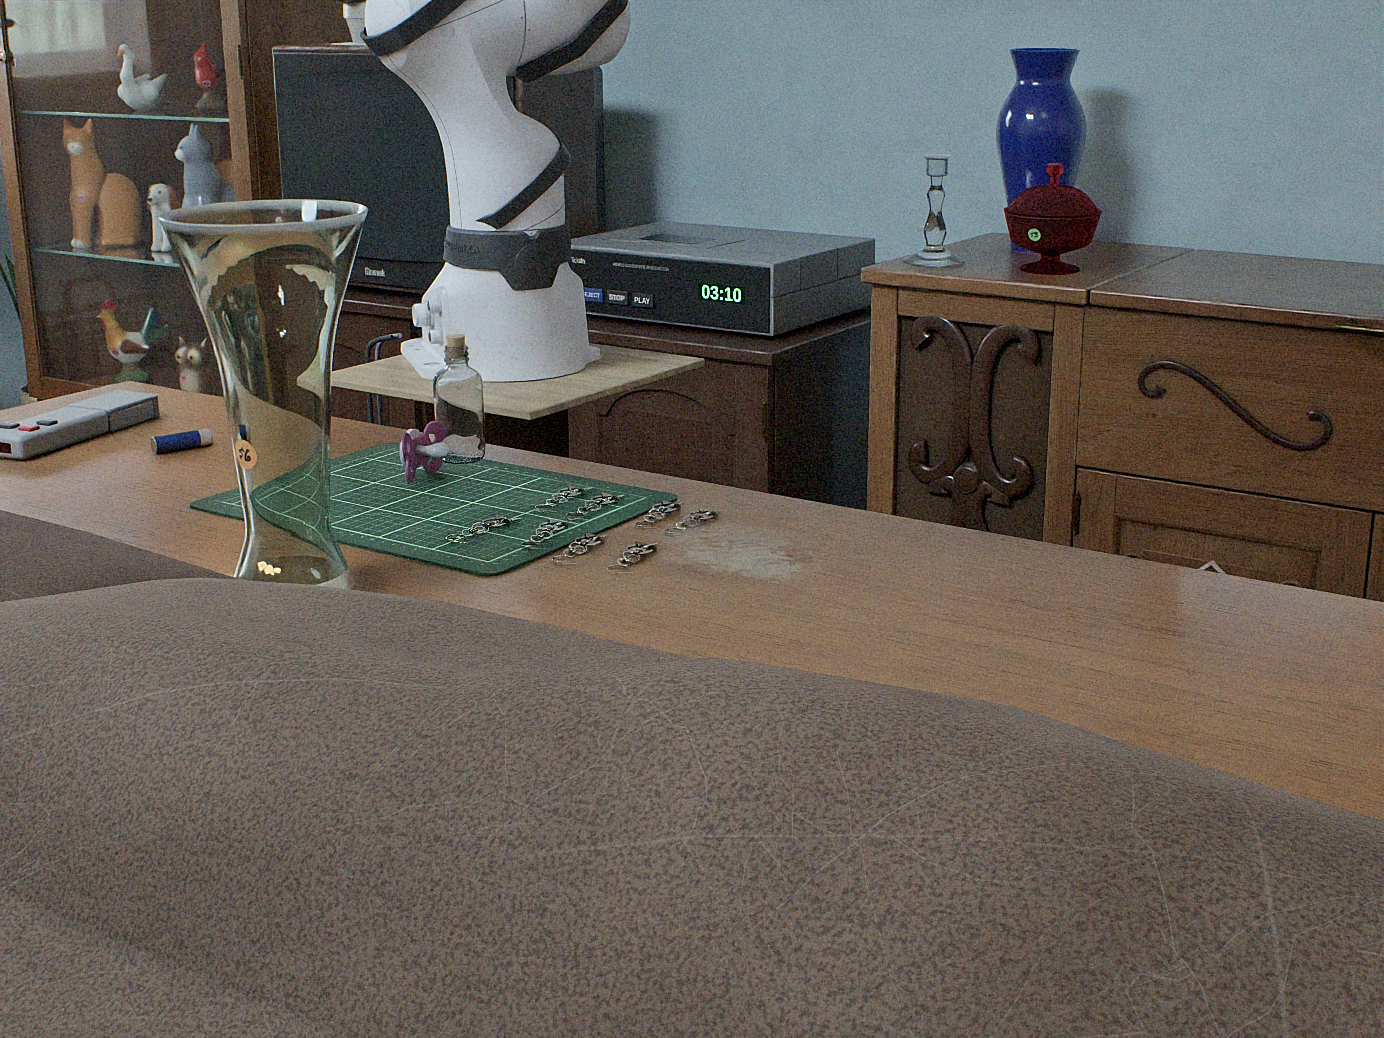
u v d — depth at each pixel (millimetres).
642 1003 200
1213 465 2401
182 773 247
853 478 3030
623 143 3406
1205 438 2398
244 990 228
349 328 3234
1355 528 2311
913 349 2635
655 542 1207
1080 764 210
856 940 194
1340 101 2640
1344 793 825
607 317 3006
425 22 1538
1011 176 2713
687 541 1209
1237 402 2360
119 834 248
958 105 2994
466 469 1384
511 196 1620
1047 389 2528
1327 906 188
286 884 228
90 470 1399
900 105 3055
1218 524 2418
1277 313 2285
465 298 1651
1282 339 2304
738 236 3055
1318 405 2299
